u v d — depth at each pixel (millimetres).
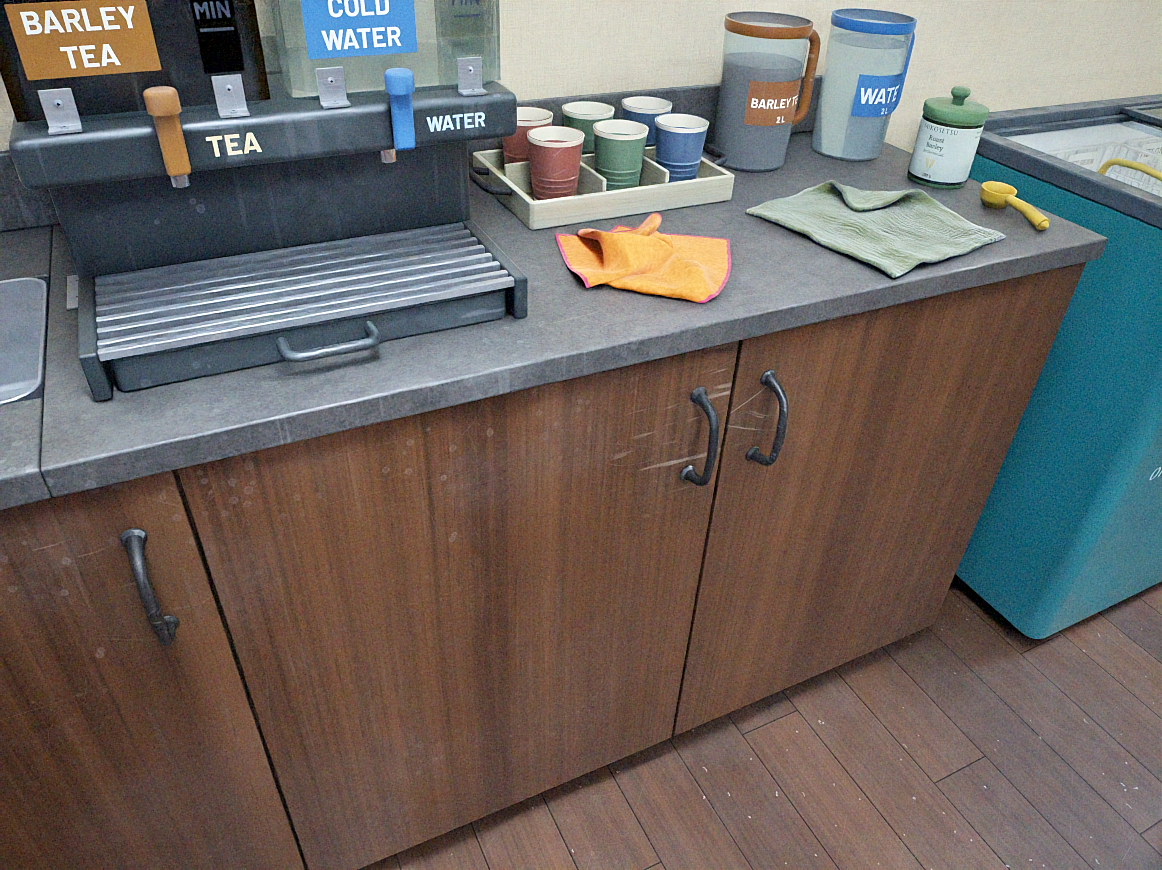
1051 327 1168
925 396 1122
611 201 1059
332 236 878
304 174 831
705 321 861
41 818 840
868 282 951
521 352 797
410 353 788
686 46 1270
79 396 711
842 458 1116
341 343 746
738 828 1308
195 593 771
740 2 1268
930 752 1429
